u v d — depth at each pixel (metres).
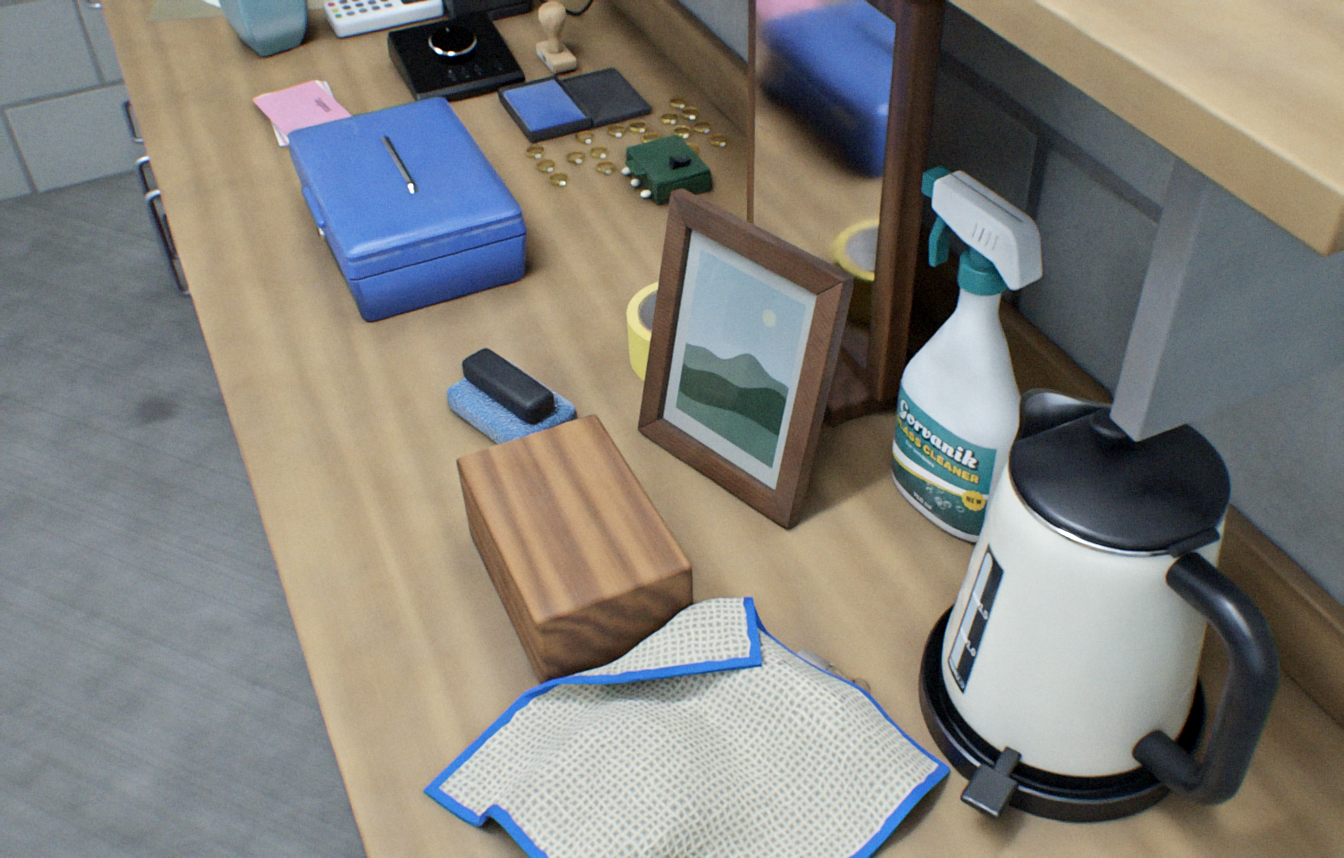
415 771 0.852
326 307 1.227
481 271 1.220
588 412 1.107
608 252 1.281
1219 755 0.710
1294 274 0.568
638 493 0.914
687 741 0.829
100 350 2.650
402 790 0.842
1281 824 0.807
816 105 1.013
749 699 0.849
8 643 2.096
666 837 0.780
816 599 0.949
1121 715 0.766
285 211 1.352
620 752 0.821
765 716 0.842
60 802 1.877
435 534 1.008
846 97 0.966
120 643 2.089
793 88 1.040
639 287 1.237
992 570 0.765
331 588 0.970
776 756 0.835
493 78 1.519
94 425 2.480
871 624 0.931
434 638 0.933
